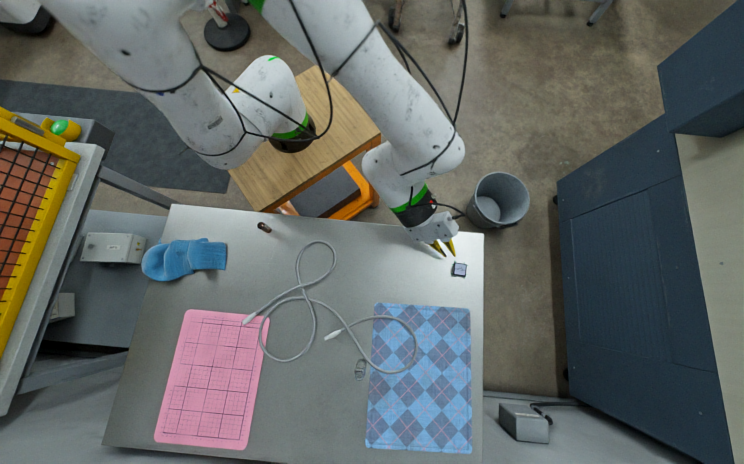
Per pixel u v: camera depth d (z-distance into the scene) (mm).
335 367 706
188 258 717
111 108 1765
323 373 702
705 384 803
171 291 742
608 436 1029
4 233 757
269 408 681
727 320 767
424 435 670
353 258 773
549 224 1647
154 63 335
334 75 413
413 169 526
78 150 833
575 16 2034
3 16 1739
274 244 778
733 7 687
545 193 1694
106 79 1820
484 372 1446
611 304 1156
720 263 793
